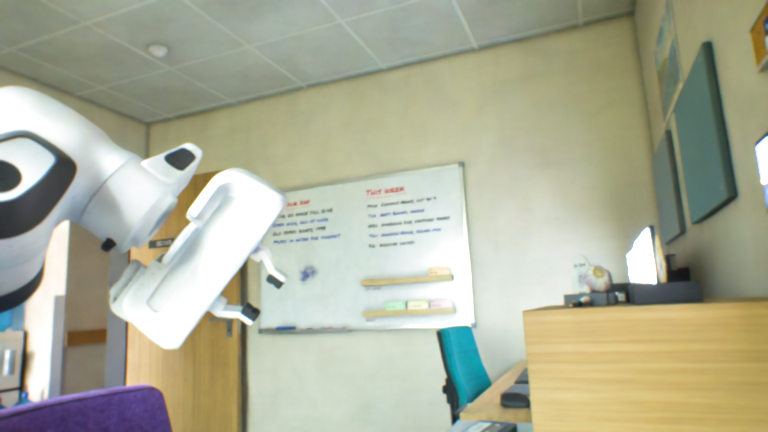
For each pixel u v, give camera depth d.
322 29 2.912
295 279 3.471
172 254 0.506
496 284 2.971
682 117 1.791
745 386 0.765
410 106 3.341
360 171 3.414
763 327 0.767
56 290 5.162
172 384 3.572
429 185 3.200
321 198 3.482
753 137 1.175
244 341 3.573
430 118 3.276
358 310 3.263
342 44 3.090
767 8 0.981
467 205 3.104
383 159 3.362
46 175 0.431
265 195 0.516
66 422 0.740
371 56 3.255
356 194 3.385
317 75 3.487
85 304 5.298
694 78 1.554
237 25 2.830
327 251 3.408
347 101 3.528
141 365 3.703
